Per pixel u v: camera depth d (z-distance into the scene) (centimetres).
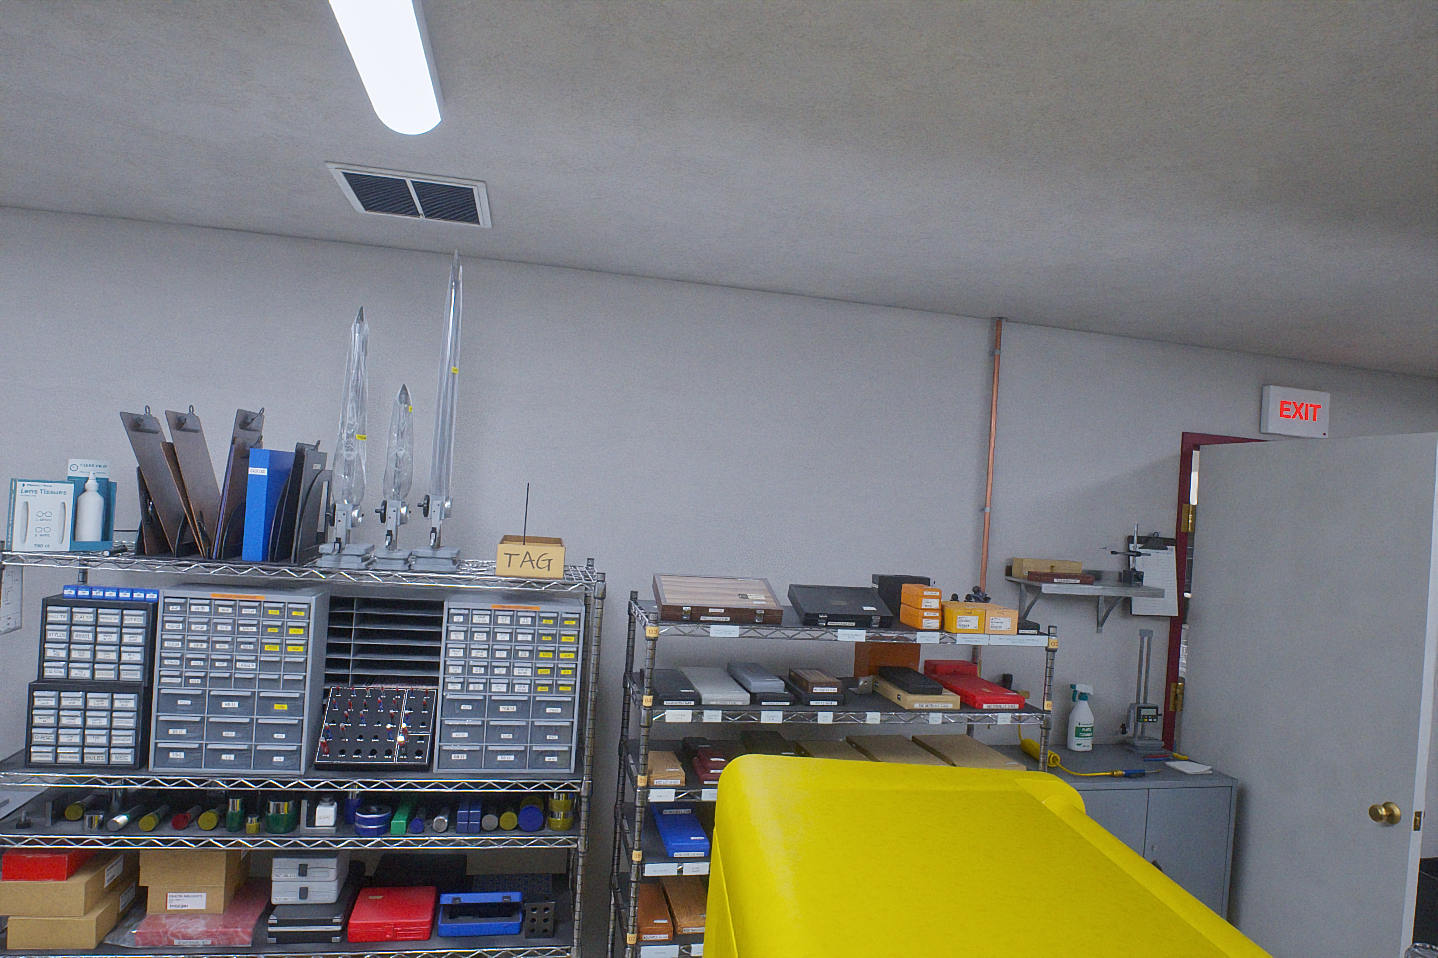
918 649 274.7
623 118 169.8
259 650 217.8
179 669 213.8
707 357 303.5
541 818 233.1
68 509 214.6
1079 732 323.3
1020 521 329.5
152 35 145.6
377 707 235.2
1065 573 314.7
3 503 256.7
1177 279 253.4
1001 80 143.6
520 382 289.9
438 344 284.3
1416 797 244.9
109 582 263.1
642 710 224.2
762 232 238.4
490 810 238.1
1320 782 276.6
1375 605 262.4
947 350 323.0
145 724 215.8
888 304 314.3
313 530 238.9
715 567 304.1
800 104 158.4
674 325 301.0
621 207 225.0
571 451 293.5
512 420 289.4
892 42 134.3
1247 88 138.9
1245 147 161.0
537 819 232.9
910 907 103.2
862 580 315.8
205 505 223.8
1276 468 304.9
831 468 313.3
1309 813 279.7
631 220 235.6
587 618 275.8
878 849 120.3
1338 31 120.2
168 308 266.7
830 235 236.8
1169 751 330.4
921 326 320.8
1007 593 328.3
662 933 227.7
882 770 157.2
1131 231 214.3
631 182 205.8
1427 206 181.0
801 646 310.9
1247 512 316.9
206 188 229.3
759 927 102.1
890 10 125.4
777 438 308.9
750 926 105.2
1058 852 124.2
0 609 209.2
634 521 298.1
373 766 225.4
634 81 153.7
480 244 270.1
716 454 304.2
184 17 139.0
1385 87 134.1
